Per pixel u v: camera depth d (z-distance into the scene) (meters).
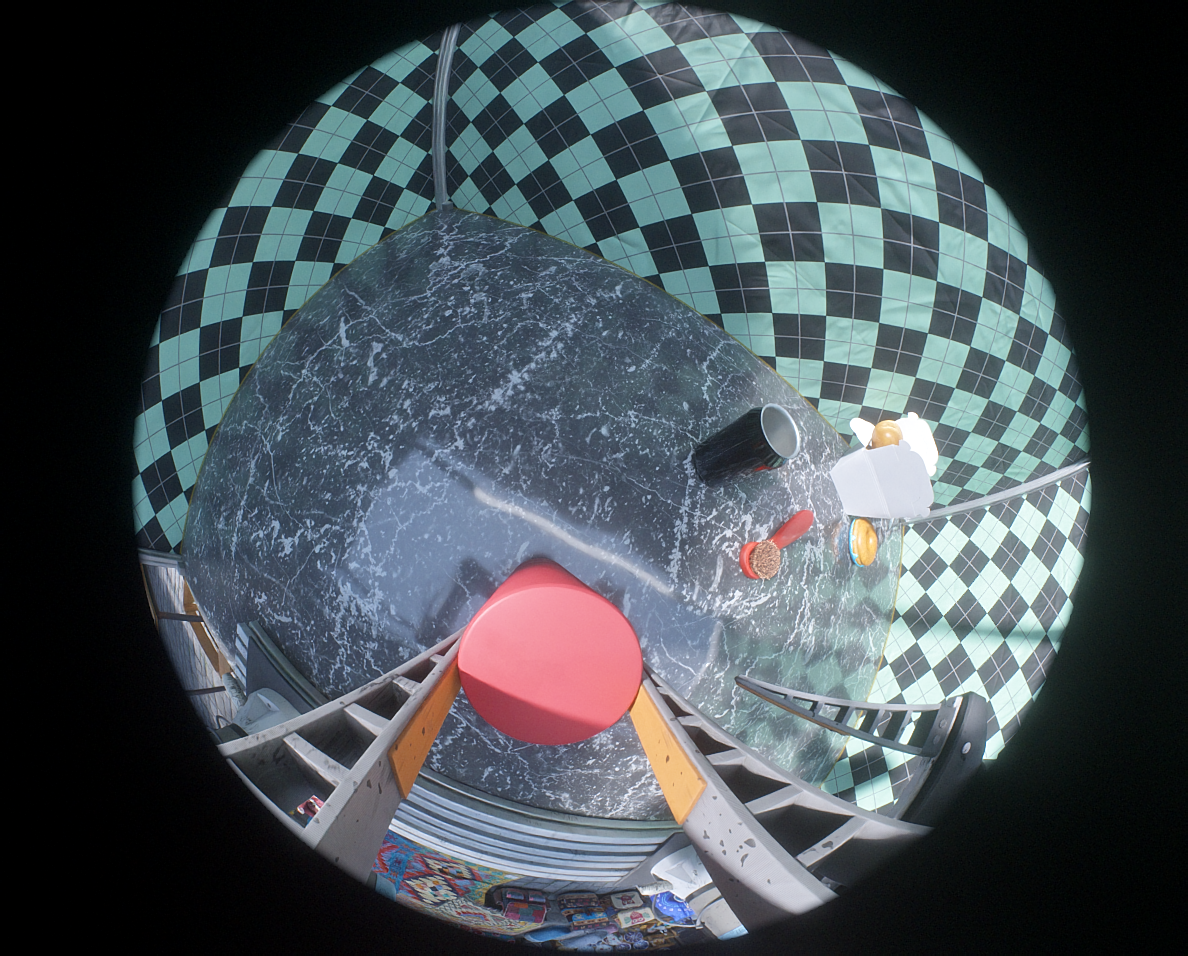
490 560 0.246
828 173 0.124
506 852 0.101
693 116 0.132
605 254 0.389
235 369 0.139
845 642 0.345
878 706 0.055
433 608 0.217
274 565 0.157
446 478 0.253
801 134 0.096
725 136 0.145
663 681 0.070
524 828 0.127
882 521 0.458
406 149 0.161
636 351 0.357
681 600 0.287
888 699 0.282
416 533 0.231
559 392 0.310
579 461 0.296
